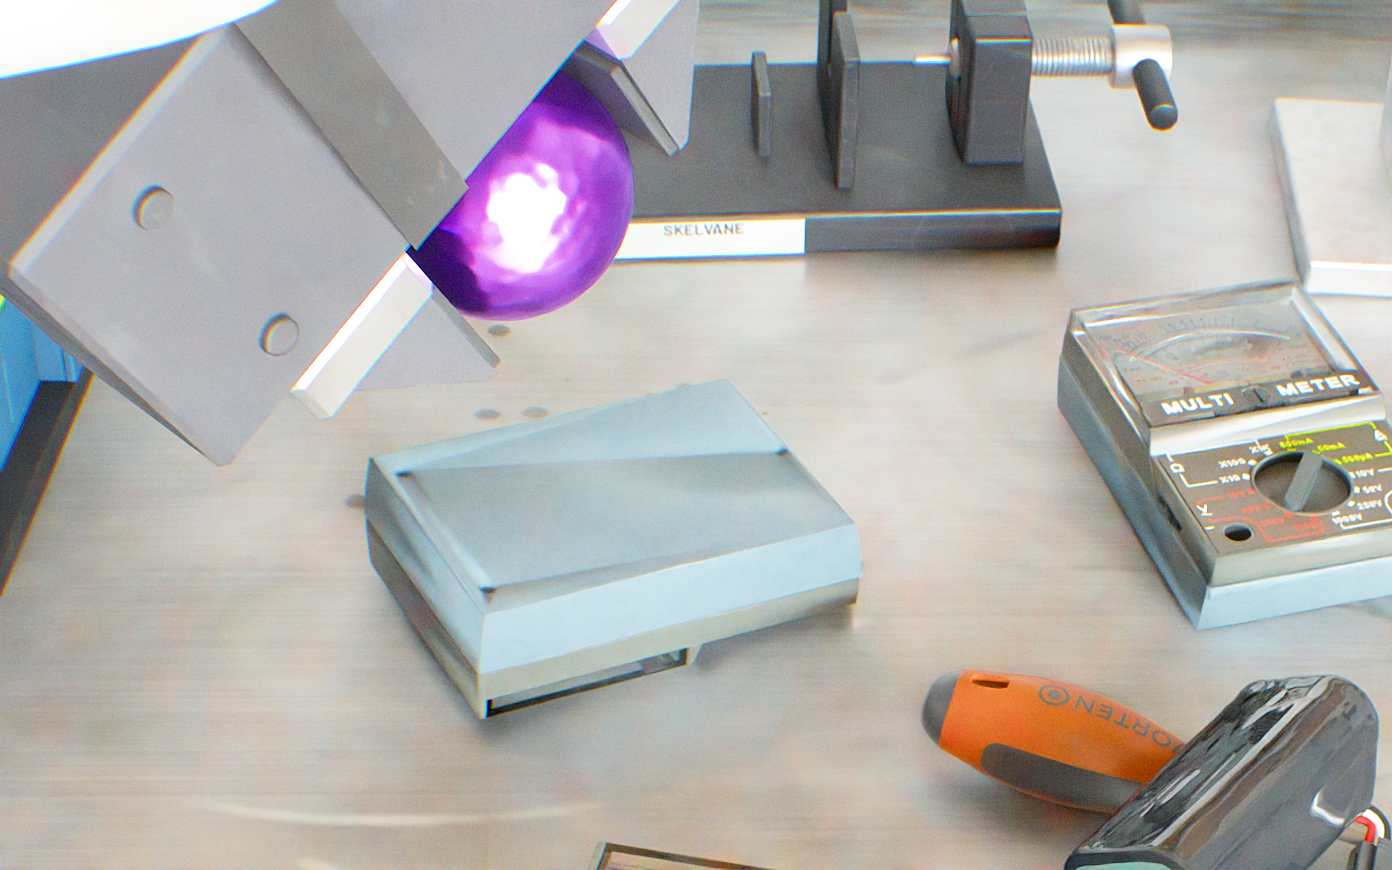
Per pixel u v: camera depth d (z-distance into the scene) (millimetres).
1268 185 911
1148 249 881
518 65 449
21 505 746
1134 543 784
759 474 745
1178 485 760
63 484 766
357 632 735
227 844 681
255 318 435
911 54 949
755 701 729
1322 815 672
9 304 748
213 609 737
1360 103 927
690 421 757
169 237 414
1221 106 941
